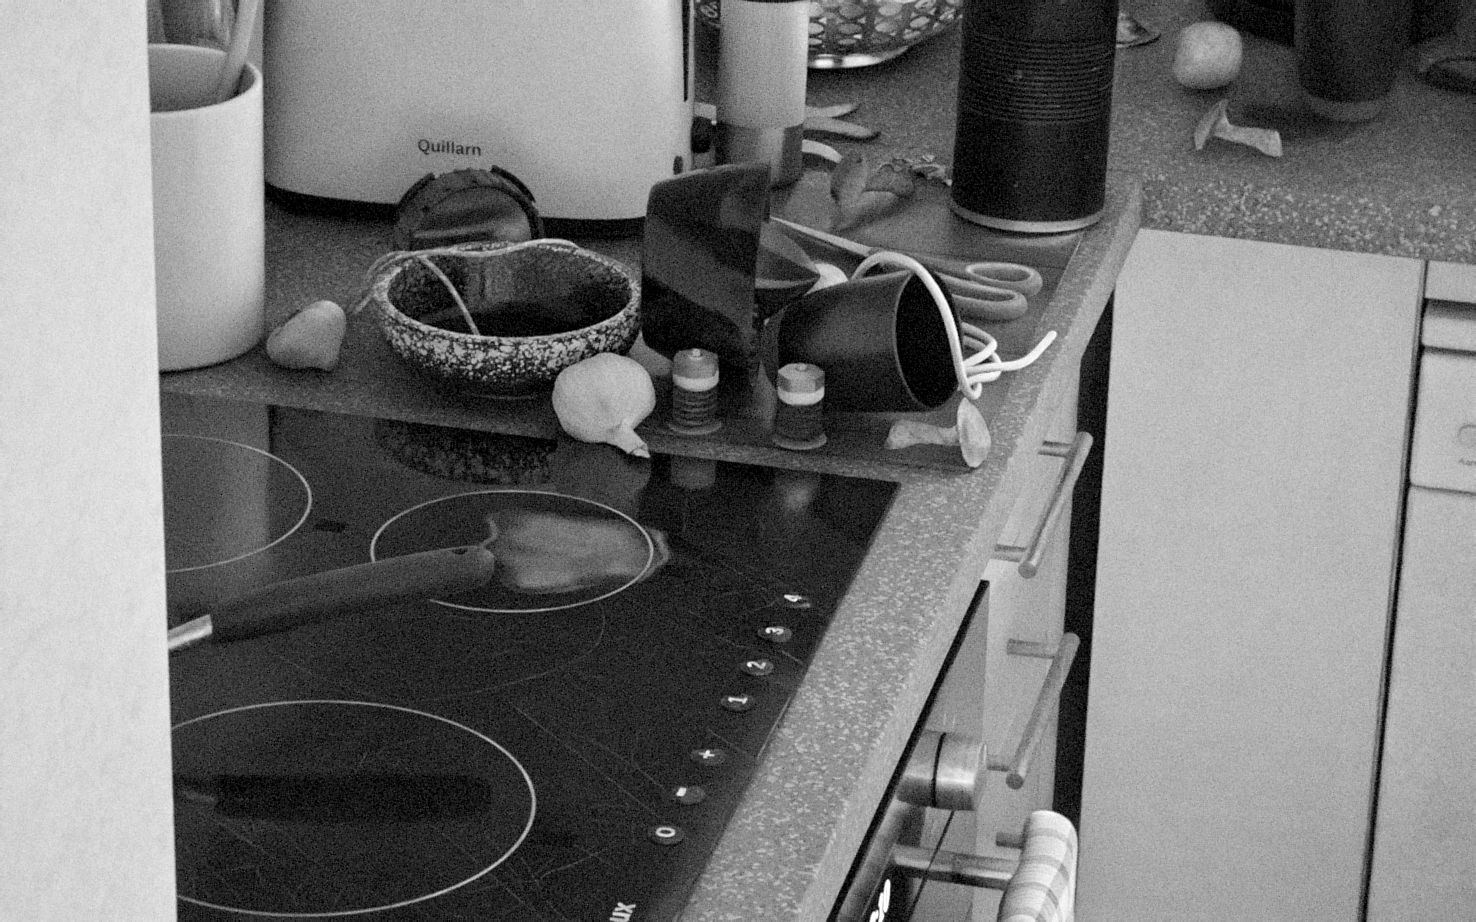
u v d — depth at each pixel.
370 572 2.119
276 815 2.037
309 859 2.000
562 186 2.718
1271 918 3.123
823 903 2.037
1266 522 2.999
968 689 2.384
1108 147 2.780
